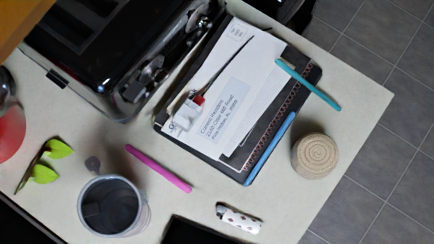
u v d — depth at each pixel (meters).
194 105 0.860
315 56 0.956
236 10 0.984
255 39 0.922
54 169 0.912
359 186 1.796
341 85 0.940
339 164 0.902
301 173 0.854
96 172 0.907
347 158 0.904
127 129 0.928
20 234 0.879
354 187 1.796
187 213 0.886
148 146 0.919
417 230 1.749
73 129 0.930
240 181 0.880
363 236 1.750
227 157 0.873
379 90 0.936
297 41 0.964
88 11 0.779
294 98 0.914
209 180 0.901
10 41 0.461
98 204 0.712
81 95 0.905
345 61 1.920
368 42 1.938
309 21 1.494
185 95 0.898
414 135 1.839
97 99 0.798
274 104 0.895
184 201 0.892
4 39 0.416
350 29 1.954
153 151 0.916
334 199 1.787
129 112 0.881
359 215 1.770
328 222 1.767
